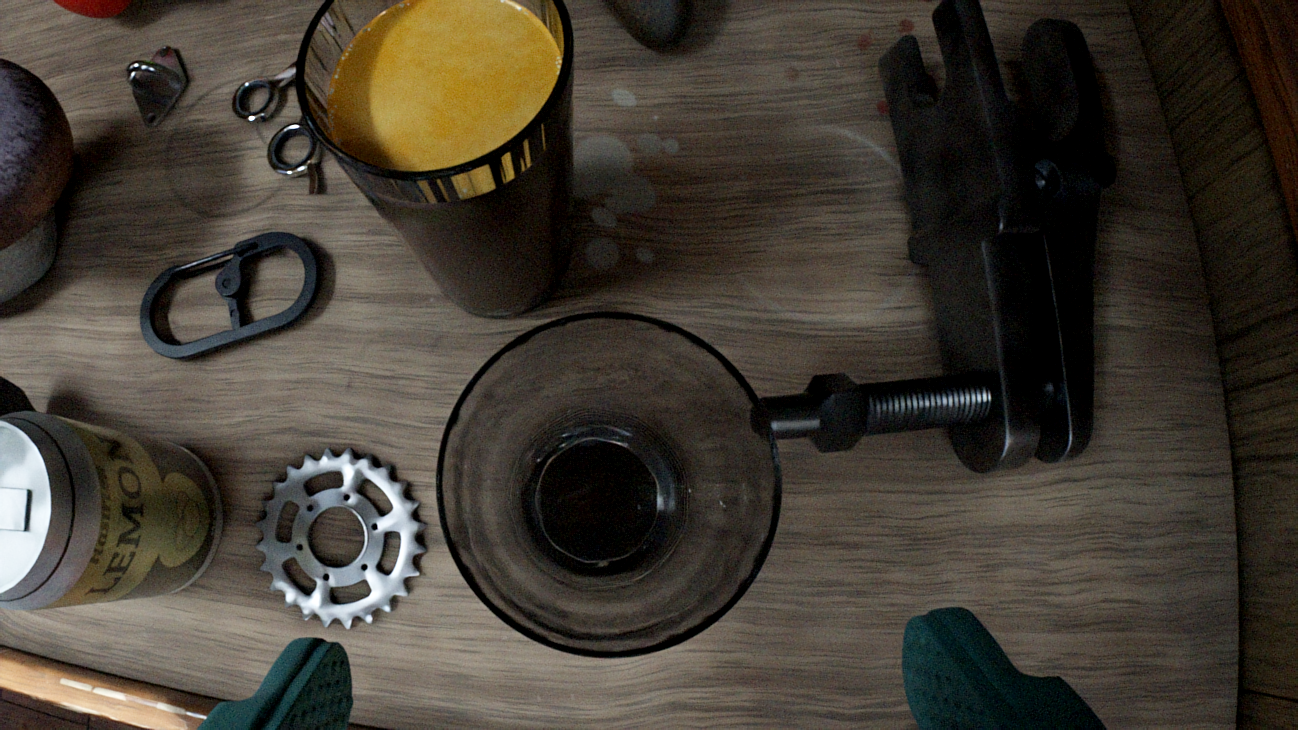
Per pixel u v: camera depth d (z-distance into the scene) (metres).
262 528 0.306
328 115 0.201
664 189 0.289
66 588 0.222
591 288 0.290
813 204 0.267
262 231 0.347
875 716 0.215
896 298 0.247
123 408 0.348
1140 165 0.220
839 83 0.273
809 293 0.260
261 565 0.306
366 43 0.204
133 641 0.317
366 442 0.305
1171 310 0.205
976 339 0.209
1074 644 0.195
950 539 0.221
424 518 0.289
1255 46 0.126
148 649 0.313
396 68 0.199
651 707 0.243
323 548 0.300
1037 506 0.212
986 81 0.199
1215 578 0.178
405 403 0.304
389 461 0.300
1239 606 0.174
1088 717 0.070
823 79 0.276
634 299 0.283
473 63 0.191
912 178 0.243
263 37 0.377
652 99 0.300
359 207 0.333
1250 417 0.179
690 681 0.241
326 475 0.307
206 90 0.381
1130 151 0.222
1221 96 0.187
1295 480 0.154
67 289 0.378
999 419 0.198
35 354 0.375
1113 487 0.202
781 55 0.285
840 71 0.274
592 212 0.297
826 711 0.222
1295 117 0.116
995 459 0.200
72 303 0.375
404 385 0.306
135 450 0.265
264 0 0.384
